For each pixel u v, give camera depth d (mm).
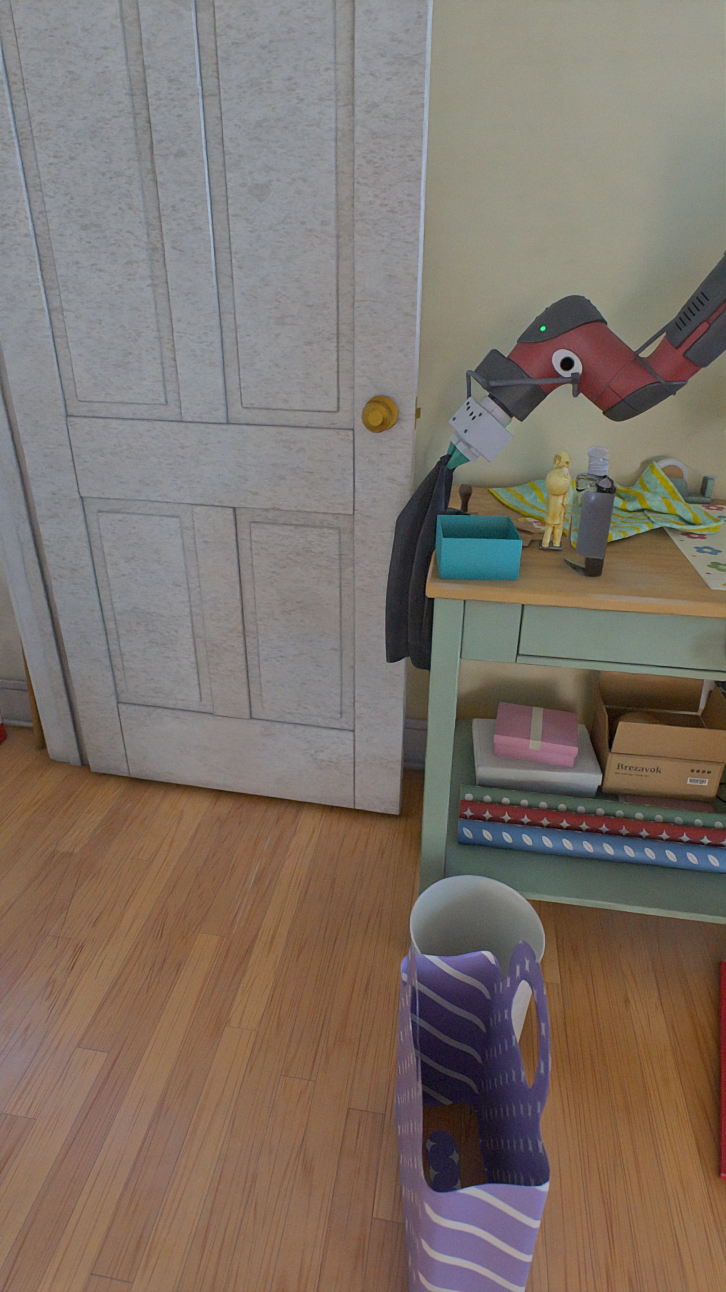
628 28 1084
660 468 1295
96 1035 1108
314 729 1510
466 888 1111
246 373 1207
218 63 1019
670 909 1122
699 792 1331
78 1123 990
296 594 1377
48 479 1369
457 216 1230
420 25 952
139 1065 1066
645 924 1318
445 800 1088
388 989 1188
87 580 1456
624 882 1173
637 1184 931
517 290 1266
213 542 1359
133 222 1136
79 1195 911
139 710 1583
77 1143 967
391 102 996
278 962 1234
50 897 1360
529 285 1260
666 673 943
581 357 924
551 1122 999
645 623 916
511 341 1305
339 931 1296
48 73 1066
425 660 1150
